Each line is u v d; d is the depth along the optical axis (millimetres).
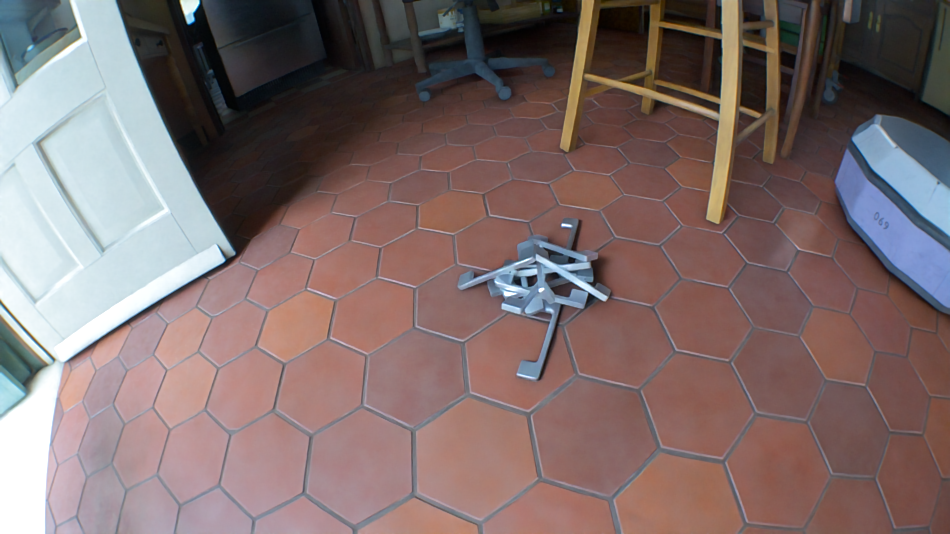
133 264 709
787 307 512
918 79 1178
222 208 1122
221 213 1095
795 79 916
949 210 298
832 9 755
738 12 469
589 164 946
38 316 561
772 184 777
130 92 540
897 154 412
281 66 2258
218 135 1905
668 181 842
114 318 711
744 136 653
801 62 670
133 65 517
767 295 542
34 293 544
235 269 841
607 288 613
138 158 619
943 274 322
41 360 628
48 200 501
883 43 1323
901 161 403
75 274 611
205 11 1709
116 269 683
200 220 777
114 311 711
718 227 694
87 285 642
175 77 1503
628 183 857
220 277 827
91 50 438
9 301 485
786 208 703
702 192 791
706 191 795
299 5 2129
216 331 686
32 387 581
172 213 725
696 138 996
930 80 1072
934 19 859
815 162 828
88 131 517
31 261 515
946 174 326
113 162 586
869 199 493
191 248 793
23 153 415
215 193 1239
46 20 834
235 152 1564
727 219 707
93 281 650
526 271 645
